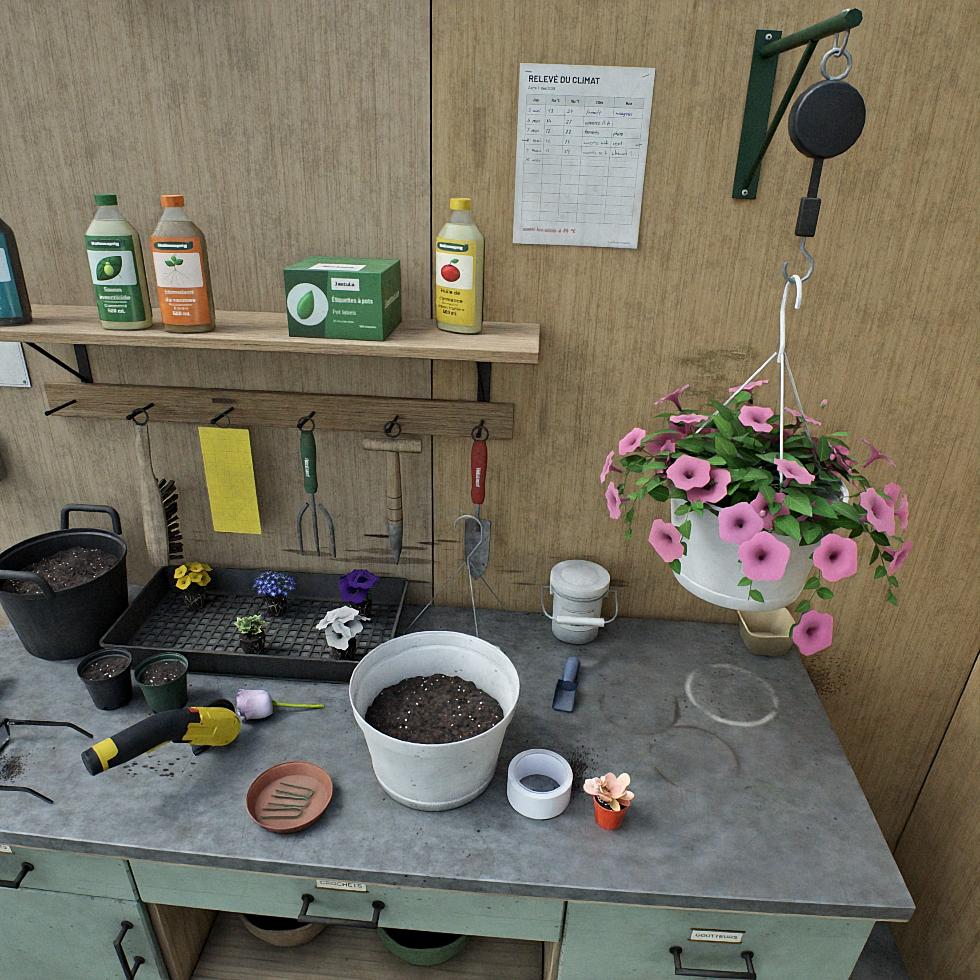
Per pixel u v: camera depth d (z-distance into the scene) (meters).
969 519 1.447
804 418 1.066
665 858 1.045
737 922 1.061
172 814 1.085
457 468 1.476
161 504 1.459
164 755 1.188
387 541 1.563
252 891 1.106
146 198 1.283
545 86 1.163
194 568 1.518
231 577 1.596
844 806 1.134
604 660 1.446
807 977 1.112
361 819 1.091
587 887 1.002
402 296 1.331
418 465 1.479
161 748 1.201
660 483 1.027
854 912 0.990
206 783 1.140
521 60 1.150
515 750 1.226
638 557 1.538
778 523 0.924
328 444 1.472
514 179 1.230
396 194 1.254
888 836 1.857
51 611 1.321
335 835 1.064
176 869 1.097
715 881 1.013
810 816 1.116
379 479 1.499
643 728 1.280
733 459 1.015
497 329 1.284
